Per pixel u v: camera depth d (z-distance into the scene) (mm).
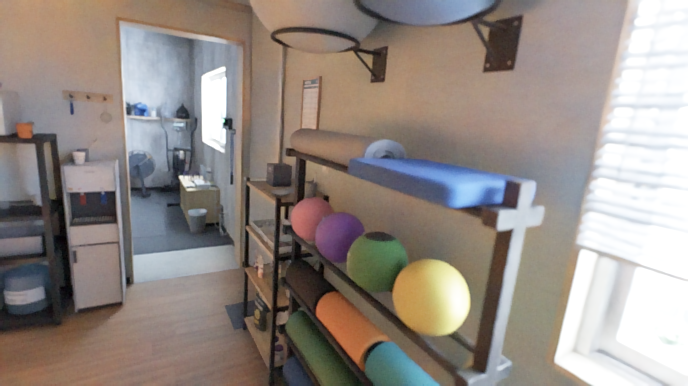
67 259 2627
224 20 2864
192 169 6502
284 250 1859
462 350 1120
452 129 1118
